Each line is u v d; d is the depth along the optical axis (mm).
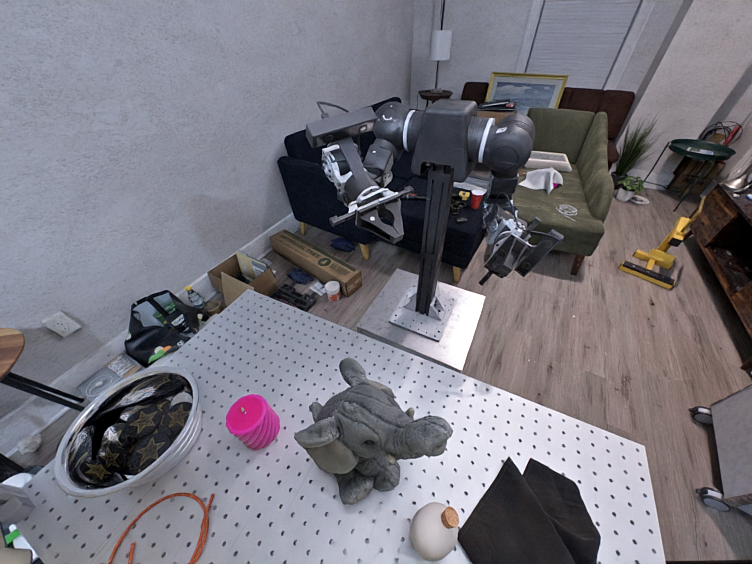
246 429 470
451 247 1791
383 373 636
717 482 1101
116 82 1187
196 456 518
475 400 587
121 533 439
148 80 1281
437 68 3339
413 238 1916
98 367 1427
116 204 1314
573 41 2821
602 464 498
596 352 1545
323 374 636
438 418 317
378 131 710
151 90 1302
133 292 1492
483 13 2983
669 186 2960
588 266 2079
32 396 1242
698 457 1166
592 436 532
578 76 2967
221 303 1866
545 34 2880
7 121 966
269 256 2233
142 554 421
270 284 1845
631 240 2311
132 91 1243
